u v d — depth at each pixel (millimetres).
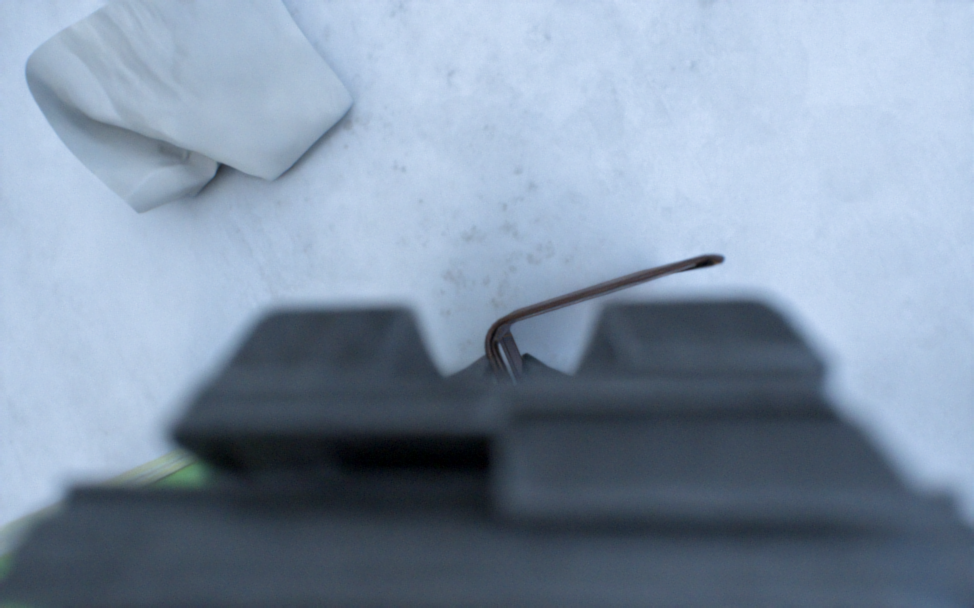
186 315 234
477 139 199
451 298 206
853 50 169
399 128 205
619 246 190
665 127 183
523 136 195
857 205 172
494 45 194
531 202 196
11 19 242
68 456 256
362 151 209
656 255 187
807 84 173
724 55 177
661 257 187
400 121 205
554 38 189
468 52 197
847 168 172
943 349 170
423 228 206
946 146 165
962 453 171
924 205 168
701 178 182
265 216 221
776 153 176
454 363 208
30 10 240
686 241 185
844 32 169
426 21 199
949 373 170
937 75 164
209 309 231
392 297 211
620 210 189
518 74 193
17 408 261
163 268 235
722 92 178
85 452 254
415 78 202
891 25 166
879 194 171
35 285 252
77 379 251
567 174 192
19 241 252
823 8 170
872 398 176
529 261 198
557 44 189
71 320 249
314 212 216
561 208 194
